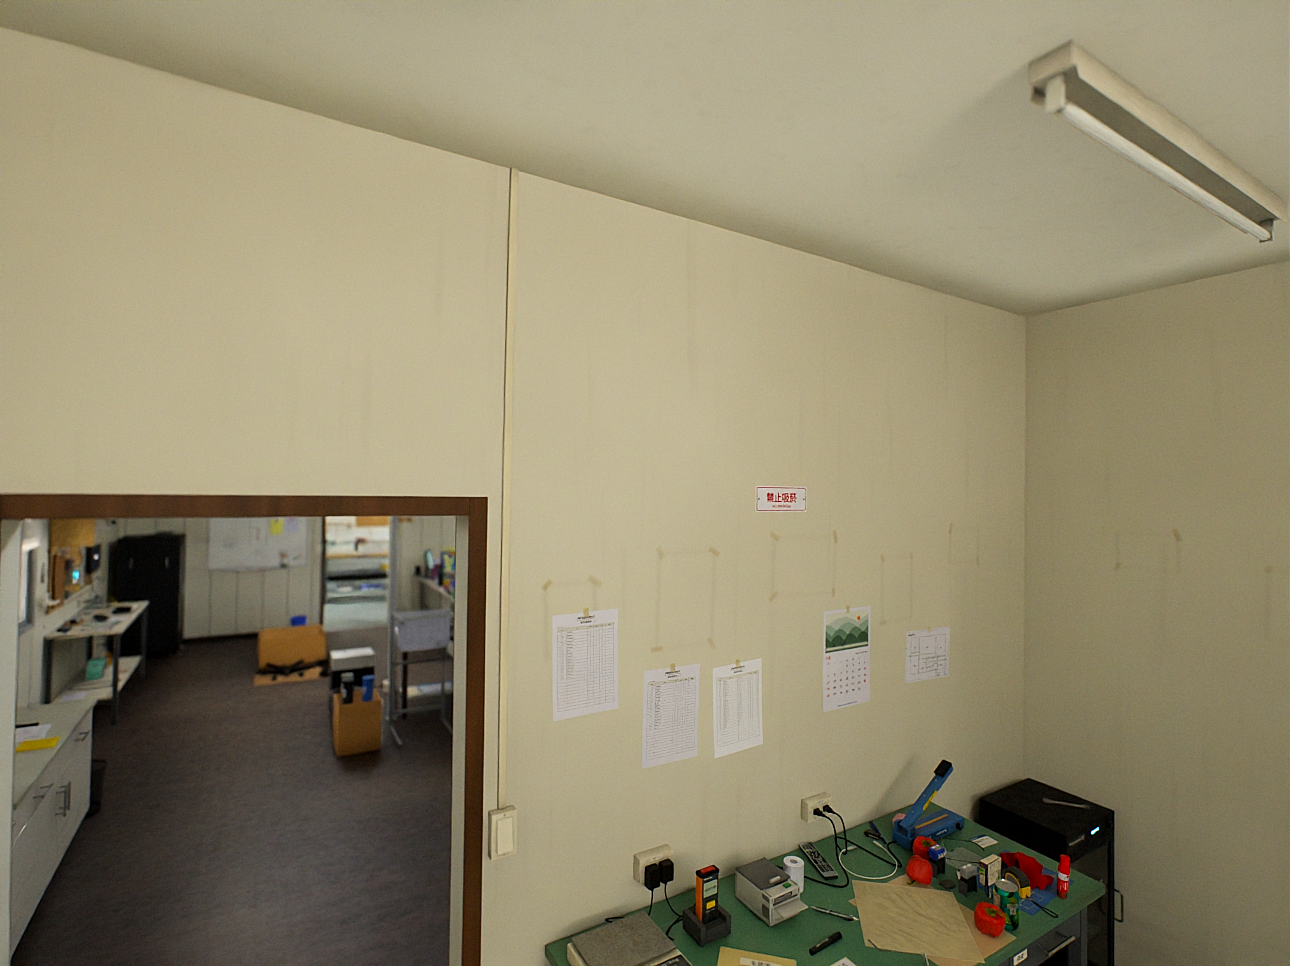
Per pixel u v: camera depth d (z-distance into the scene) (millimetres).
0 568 1208
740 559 2147
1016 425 3038
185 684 6613
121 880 3361
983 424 2894
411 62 1298
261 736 5292
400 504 1578
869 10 1138
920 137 1544
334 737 5116
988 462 2913
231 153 1400
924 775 2661
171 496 1337
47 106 1243
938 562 2714
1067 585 2901
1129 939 2669
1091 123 1299
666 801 1990
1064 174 1708
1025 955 1897
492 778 1702
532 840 1759
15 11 1168
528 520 1760
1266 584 2328
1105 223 2010
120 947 2879
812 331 2329
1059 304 2873
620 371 1912
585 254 1853
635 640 1934
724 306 2118
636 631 1936
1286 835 2270
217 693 6349
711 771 2081
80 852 3608
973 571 2847
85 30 1219
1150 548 2632
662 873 1904
